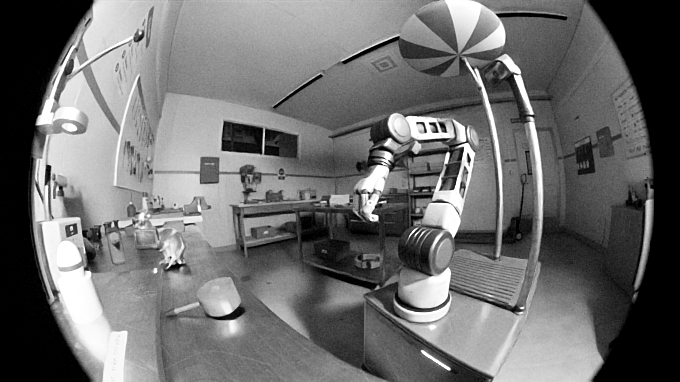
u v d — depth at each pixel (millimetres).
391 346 424
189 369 56
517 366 293
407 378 332
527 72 1445
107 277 87
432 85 2733
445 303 394
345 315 1238
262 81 2488
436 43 539
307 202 3783
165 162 1989
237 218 3076
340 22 1447
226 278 184
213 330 115
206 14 852
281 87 2782
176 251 251
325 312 1287
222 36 1278
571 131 1118
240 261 2403
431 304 386
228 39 1366
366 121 4582
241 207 2653
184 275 217
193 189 2418
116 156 504
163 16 375
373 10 1245
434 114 3388
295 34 1581
